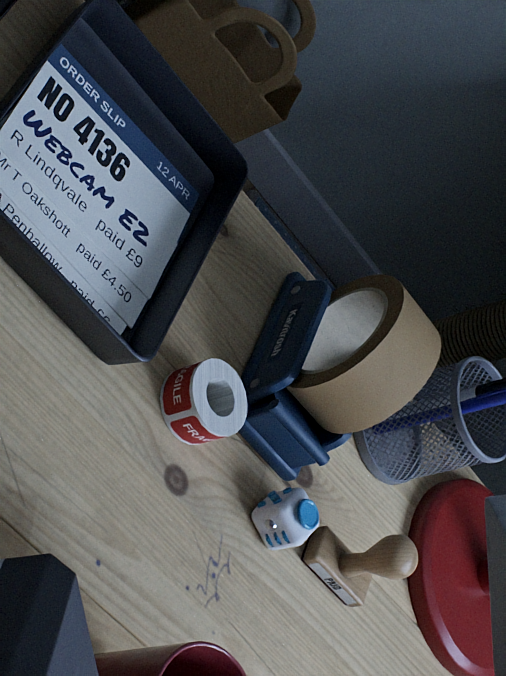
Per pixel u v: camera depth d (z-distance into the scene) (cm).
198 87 192.6
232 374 83.2
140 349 78.4
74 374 76.7
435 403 97.5
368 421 84.8
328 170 214.9
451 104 197.0
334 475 93.9
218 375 82.1
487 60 189.0
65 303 74.9
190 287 81.5
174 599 78.4
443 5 184.6
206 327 87.1
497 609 10.8
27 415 73.1
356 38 193.7
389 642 94.0
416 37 190.1
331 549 88.7
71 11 84.4
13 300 74.4
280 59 196.3
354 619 91.5
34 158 77.3
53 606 9.9
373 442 98.2
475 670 99.0
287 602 86.4
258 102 191.1
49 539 72.1
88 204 79.9
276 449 86.9
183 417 80.6
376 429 97.9
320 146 211.7
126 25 83.7
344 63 197.9
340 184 216.3
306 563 88.6
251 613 83.4
